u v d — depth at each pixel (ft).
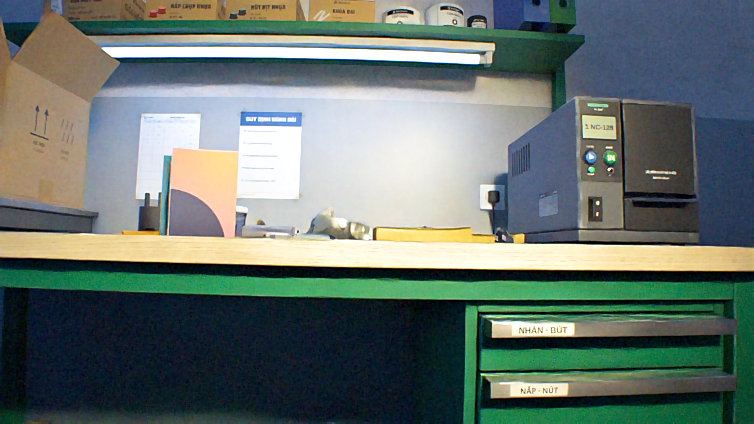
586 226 2.781
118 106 4.798
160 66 4.844
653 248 2.171
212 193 2.377
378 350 4.722
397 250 2.125
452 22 4.267
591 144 2.810
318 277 2.205
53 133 3.337
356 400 4.678
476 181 4.879
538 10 3.939
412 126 4.896
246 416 4.626
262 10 4.193
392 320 4.748
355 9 4.245
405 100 4.913
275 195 4.792
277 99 4.864
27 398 4.549
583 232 2.776
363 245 2.121
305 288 2.199
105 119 4.783
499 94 4.956
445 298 2.220
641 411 2.212
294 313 4.717
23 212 2.966
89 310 4.639
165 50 4.141
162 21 3.996
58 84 3.357
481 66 4.800
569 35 4.124
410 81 4.929
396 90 4.917
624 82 5.023
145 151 4.774
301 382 4.671
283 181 4.805
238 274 2.192
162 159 4.775
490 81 4.962
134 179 4.751
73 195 3.620
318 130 4.856
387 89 4.914
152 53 4.146
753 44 5.125
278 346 4.688
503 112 4.943
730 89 5.071
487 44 4.222
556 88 4.807
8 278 2.148
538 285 2.240
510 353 2.209
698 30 5.107
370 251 2.121
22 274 2.152
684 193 2.822
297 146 4.835
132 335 4.639
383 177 4.847
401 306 4.761
